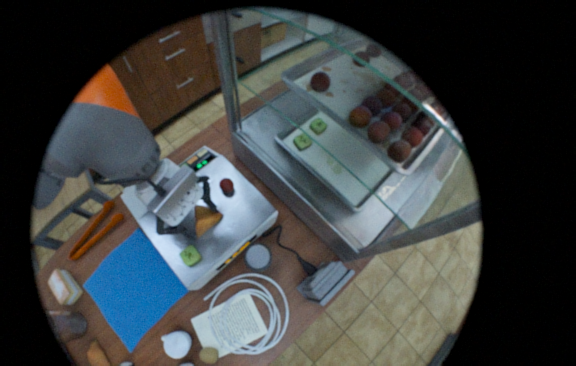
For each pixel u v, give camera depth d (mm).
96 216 615
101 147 229
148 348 514
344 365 1281
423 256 1468
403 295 1395
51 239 750
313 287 448
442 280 1415
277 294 551
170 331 527
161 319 535
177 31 1121
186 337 475
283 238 592
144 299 545
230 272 567
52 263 574
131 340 514
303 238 591
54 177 649
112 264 570
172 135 1770
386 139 306
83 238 581
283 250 582
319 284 442
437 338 1300
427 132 306
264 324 531
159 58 1218
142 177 256
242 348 516
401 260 1463
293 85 339
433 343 1292
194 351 513
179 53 1287
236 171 524
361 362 1282
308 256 577
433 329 1320
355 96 356
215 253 469
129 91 1263
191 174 307
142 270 566
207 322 533
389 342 1311
